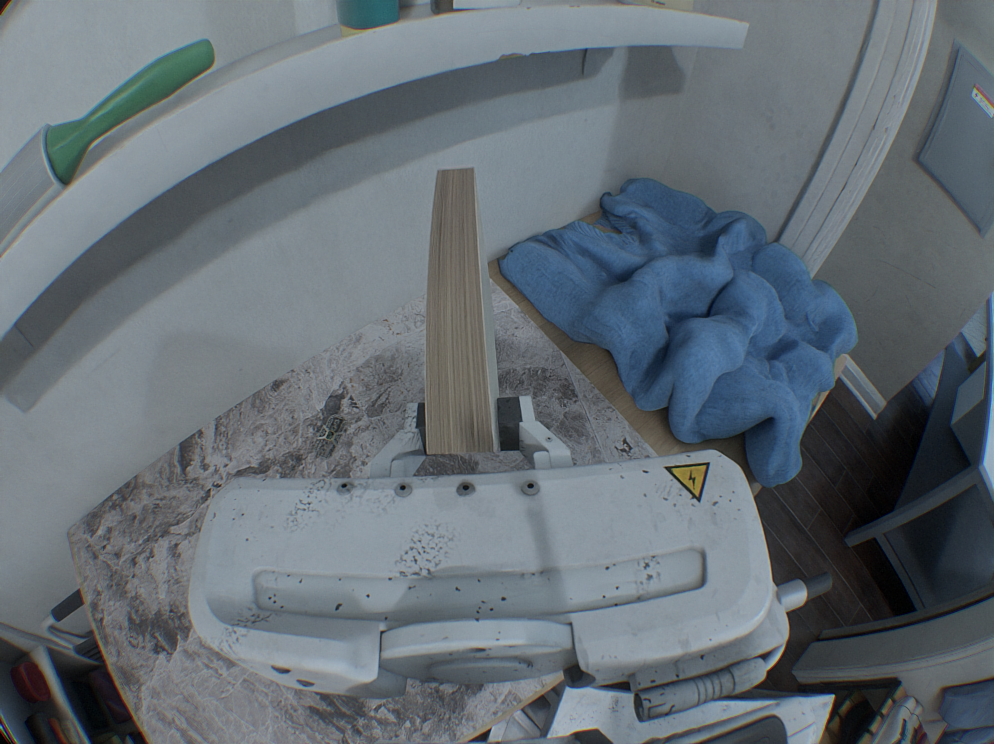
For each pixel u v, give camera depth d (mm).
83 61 110
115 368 306
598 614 110
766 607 104
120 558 344
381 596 117
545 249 561
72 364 259
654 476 145
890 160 973
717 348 427
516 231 583
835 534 1281
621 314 471
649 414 481
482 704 320
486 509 138
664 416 480
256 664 93
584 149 534
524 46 215
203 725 260
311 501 140
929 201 898
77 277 222
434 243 155
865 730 479
